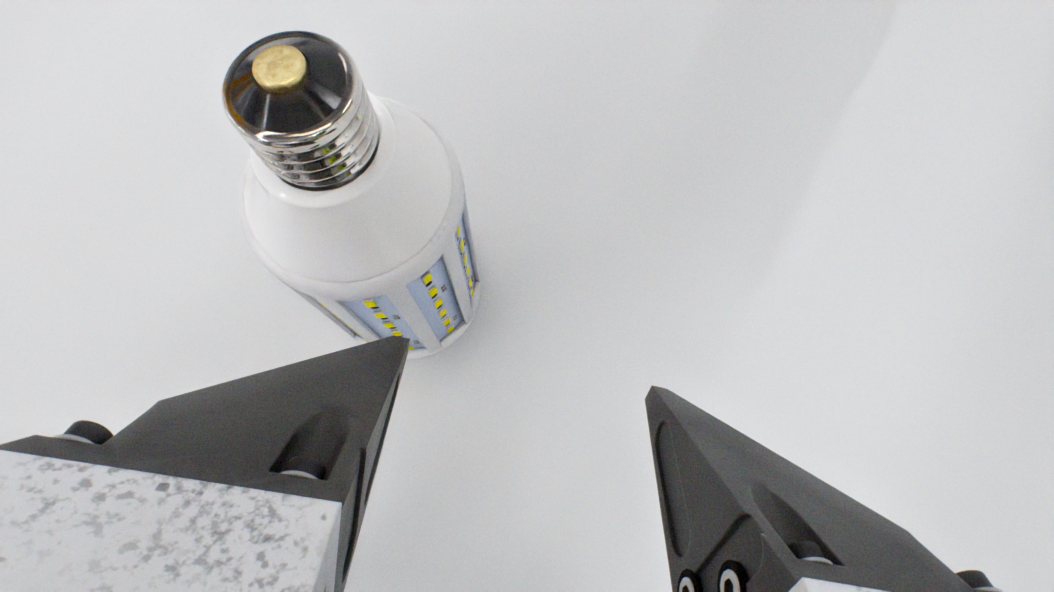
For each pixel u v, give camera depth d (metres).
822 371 0.222
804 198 0.244
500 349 0.223
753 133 0.254
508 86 0.261
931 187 0.246
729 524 0.092
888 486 0.209
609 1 0.276
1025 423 0.216
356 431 0.086
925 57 0.267
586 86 0.261
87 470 0.063
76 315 0.227
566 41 0.269
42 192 0.243
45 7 0.272
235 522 0.062
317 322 0.226
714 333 0.226
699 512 0.102
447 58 0.265
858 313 0.229
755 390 0.219
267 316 0.227
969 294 0.232
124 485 0.063
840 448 0.213
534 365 0.222
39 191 0.243
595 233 0.239
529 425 0.215
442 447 0.212
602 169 0.248
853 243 0.238
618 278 0.233
